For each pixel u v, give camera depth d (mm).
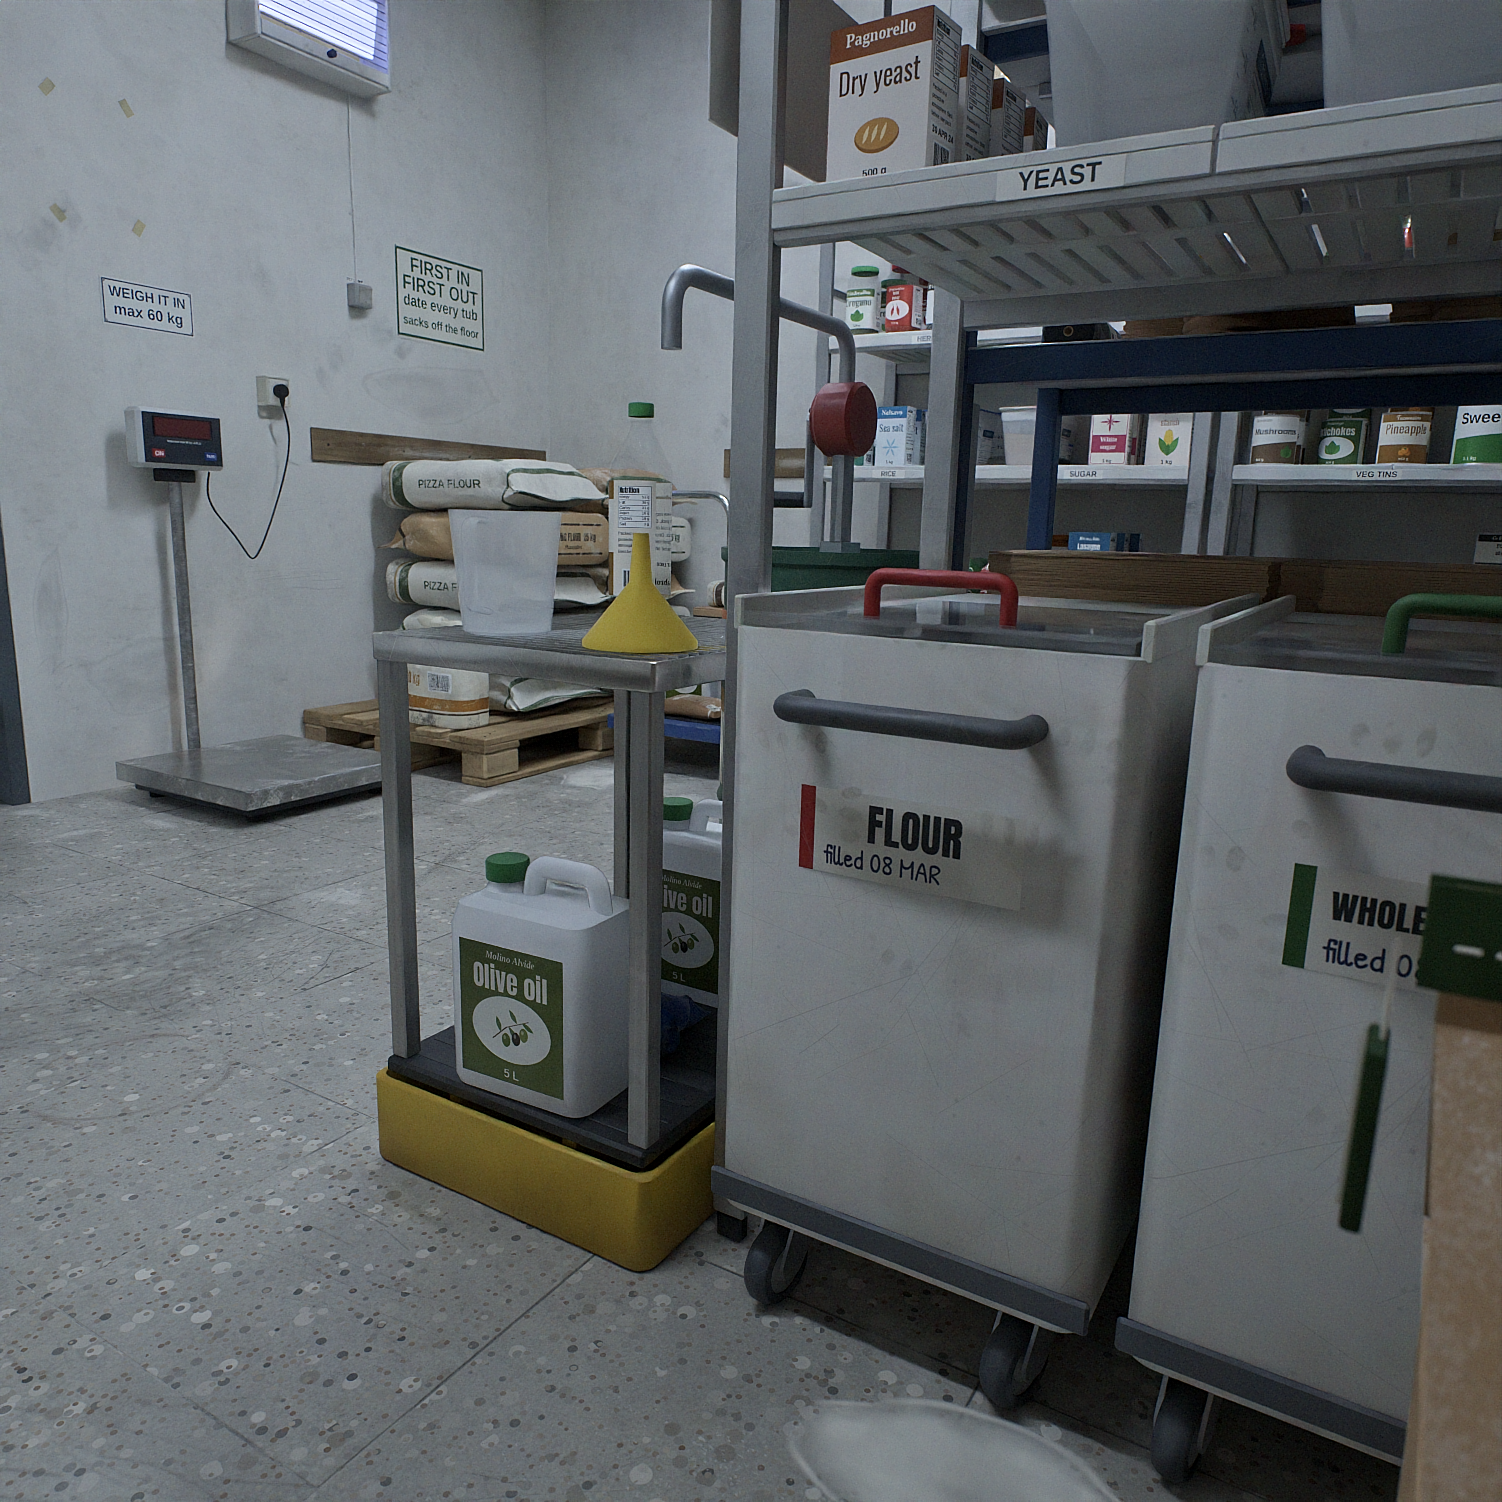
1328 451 2731
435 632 1257
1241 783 785
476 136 3923
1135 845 849
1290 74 1488
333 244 3489
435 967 1936
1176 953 834
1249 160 797
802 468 3868
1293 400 1645
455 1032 1268
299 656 3575
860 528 3803
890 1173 988
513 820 2888
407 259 3734
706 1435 958
